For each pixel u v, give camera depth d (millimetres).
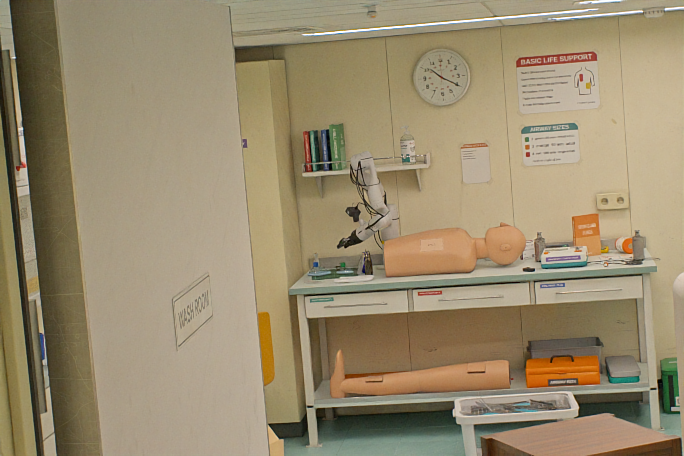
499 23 7234
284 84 7880
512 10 5606
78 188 1432
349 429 7792
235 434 2154
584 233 7607
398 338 8027
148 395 1650
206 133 2099
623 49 7704
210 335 2023
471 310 7959
